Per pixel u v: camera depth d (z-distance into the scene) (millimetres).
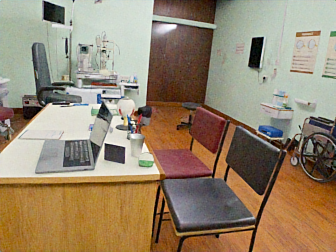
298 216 1879
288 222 1794
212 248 1486
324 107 2796
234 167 1294
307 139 2655
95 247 978
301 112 3166
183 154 1786
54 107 1830
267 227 1725
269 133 3407
